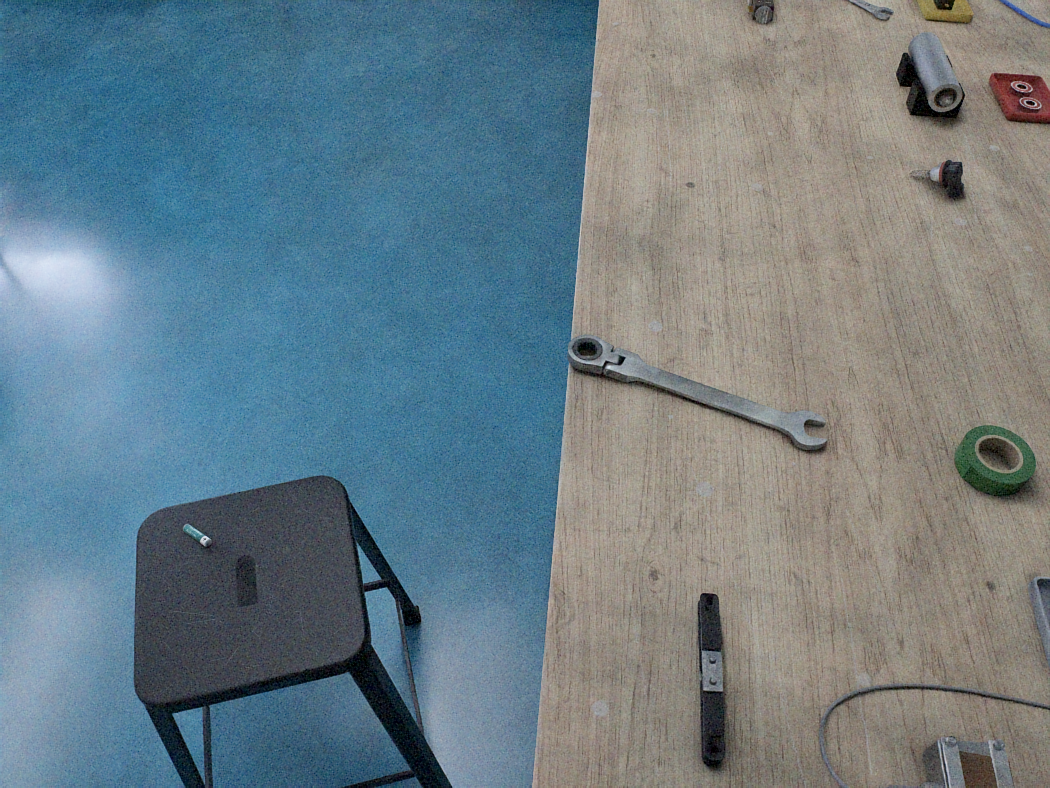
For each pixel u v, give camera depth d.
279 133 2.619
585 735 0.603
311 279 2.198
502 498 1.772
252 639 0.999
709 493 0.731
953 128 1.077
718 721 0.592
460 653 1.560
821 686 0.623
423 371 1.994
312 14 3.107
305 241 2.293
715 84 1.143
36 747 1.451
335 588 1.041
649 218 0.964
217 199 2.415
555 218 2.342
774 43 1.213
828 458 0.753
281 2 3.173
